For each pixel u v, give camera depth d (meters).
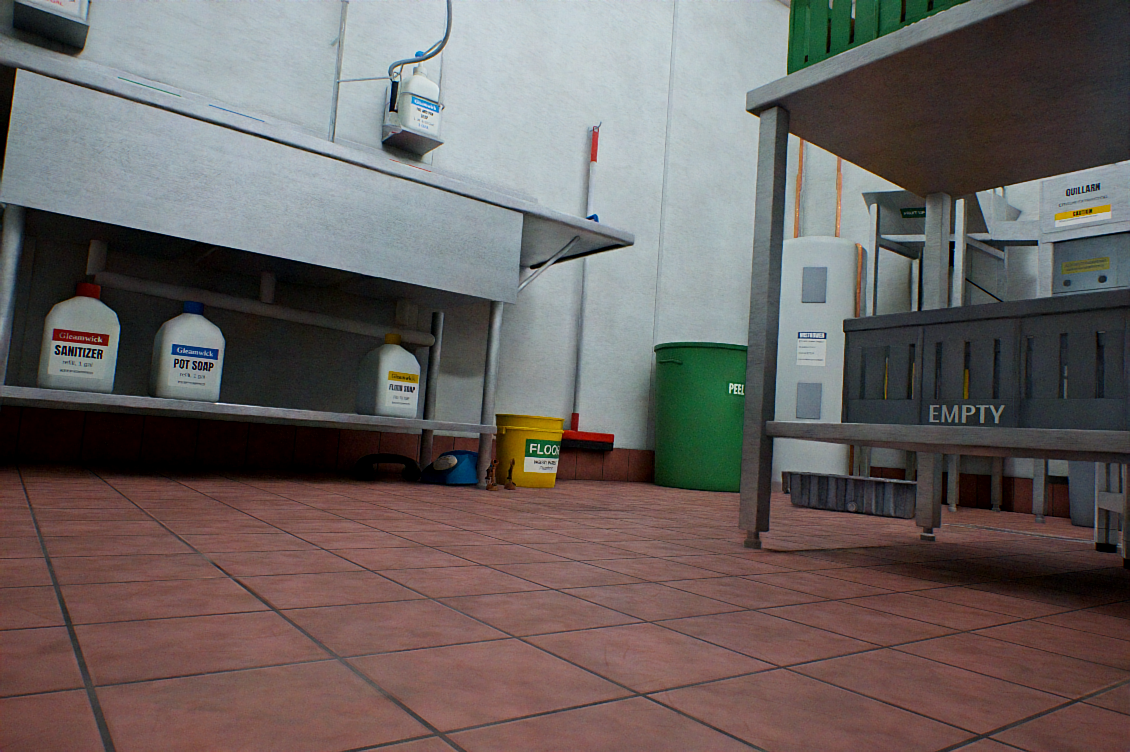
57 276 2.165
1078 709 0.544
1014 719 0.511
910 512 2.368
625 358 3.470
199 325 1.939
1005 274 3.270
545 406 3.191
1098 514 1.753
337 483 2.109
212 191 1.794
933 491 1.703
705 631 0.696
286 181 1.899
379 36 2.776
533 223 2.476
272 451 2.504
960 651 0.691
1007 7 1.056
